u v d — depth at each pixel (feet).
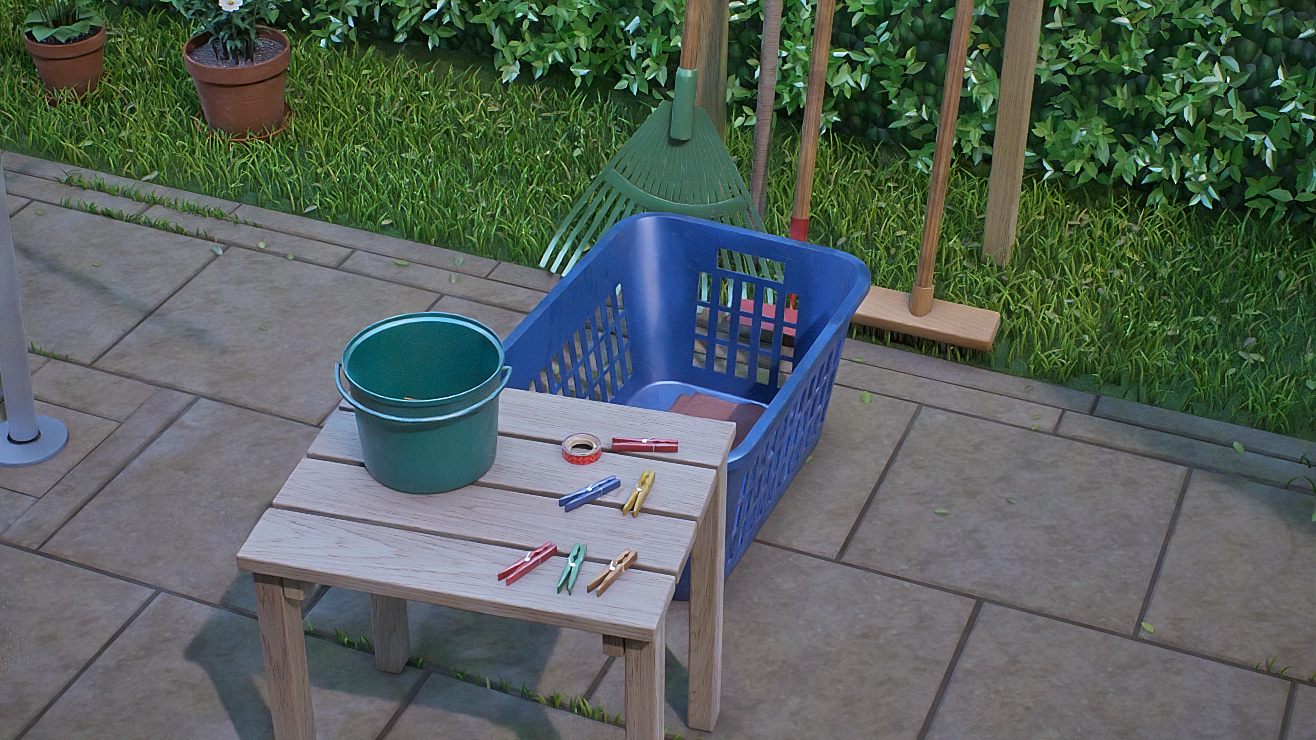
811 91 10.031
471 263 10.987
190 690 8.196
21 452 9.475
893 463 9.502
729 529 8.475
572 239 10.836
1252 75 10.962
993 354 10.127
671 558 6.733
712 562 7.521
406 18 12.814
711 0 10.811
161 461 9.481
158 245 11.132
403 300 10.669
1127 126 11.435
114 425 9.720
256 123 12.028
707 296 10.700
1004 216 10.806
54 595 8.685
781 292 9.569
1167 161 11.311
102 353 10.257
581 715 8.101
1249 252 11.018
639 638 6.476
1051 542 9.013
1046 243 11.075
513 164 11.939
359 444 7.254
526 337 8.836
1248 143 11.200
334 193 11.409
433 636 8.474
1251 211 11.471
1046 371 10.080
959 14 9.629
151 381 10.046
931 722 8.075
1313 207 11.296
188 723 8.038
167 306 10.608
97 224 11.321
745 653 8.397
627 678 6.677
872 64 11.653
